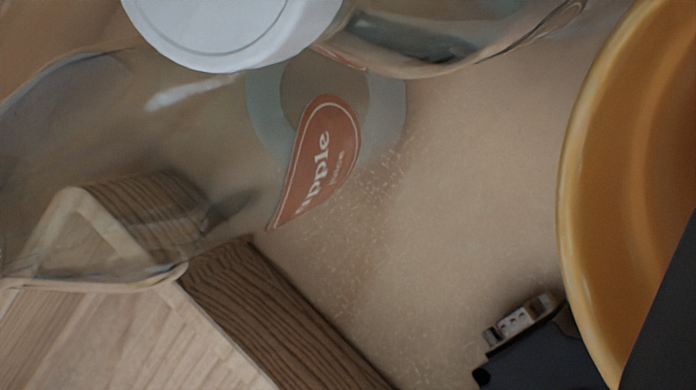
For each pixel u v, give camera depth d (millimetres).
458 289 431
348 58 265
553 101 399
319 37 241
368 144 395
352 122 379
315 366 427
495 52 297
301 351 429
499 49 297
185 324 481
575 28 390
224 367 477
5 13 409
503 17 388
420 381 447
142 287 320
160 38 222
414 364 447
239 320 420
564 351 387
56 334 507
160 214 440
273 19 211
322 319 456
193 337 480
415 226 433
